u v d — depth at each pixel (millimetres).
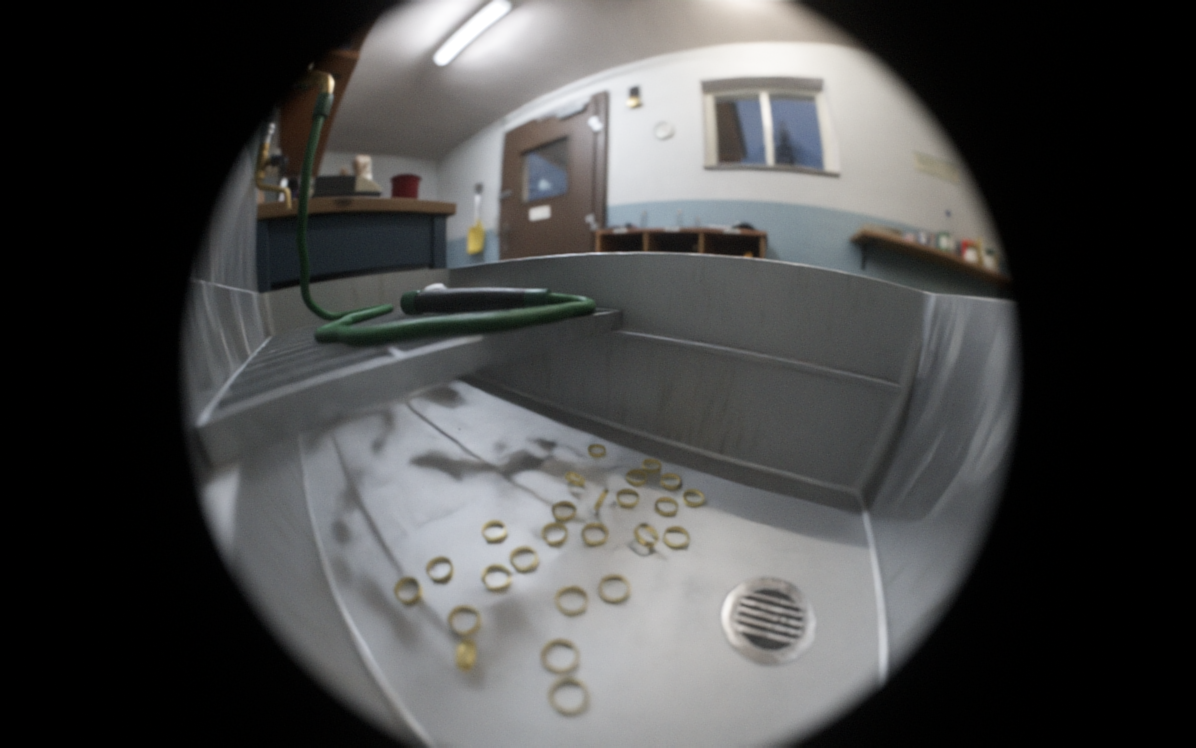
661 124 1333
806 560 172
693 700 86
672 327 341
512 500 260
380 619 113
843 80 630
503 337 218
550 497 269
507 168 2017
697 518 241
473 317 197
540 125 1718
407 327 182
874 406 220
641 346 370
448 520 223
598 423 422
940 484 104
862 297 211
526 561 193
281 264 307
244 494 70
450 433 371
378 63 747
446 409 441
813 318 248
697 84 1112
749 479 290
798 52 682
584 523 238
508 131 1920
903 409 192
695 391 341
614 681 104
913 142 554
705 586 169
